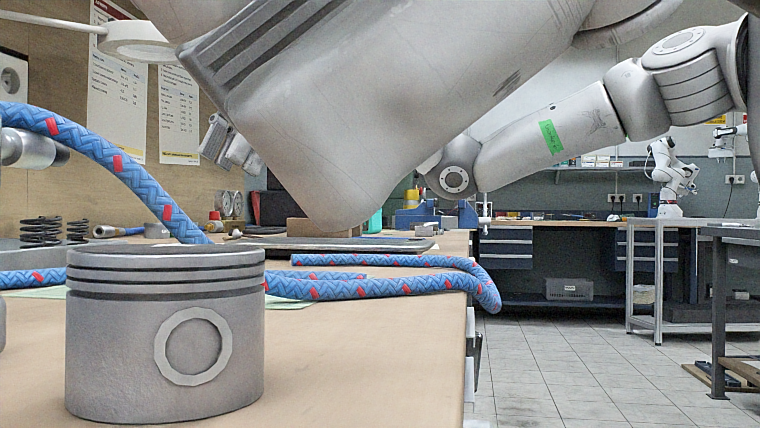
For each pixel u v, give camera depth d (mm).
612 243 5455
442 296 389
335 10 130
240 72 126
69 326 158
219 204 1479
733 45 718
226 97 126
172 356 151
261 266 172
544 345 4614
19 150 272
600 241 5956
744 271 5886
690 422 2925
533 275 6157
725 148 5484
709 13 5931
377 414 160
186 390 152
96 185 1170
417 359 220
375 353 229
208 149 802
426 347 240
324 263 590
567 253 6112
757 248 2785
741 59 735
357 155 78
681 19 5966
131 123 1288
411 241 732
